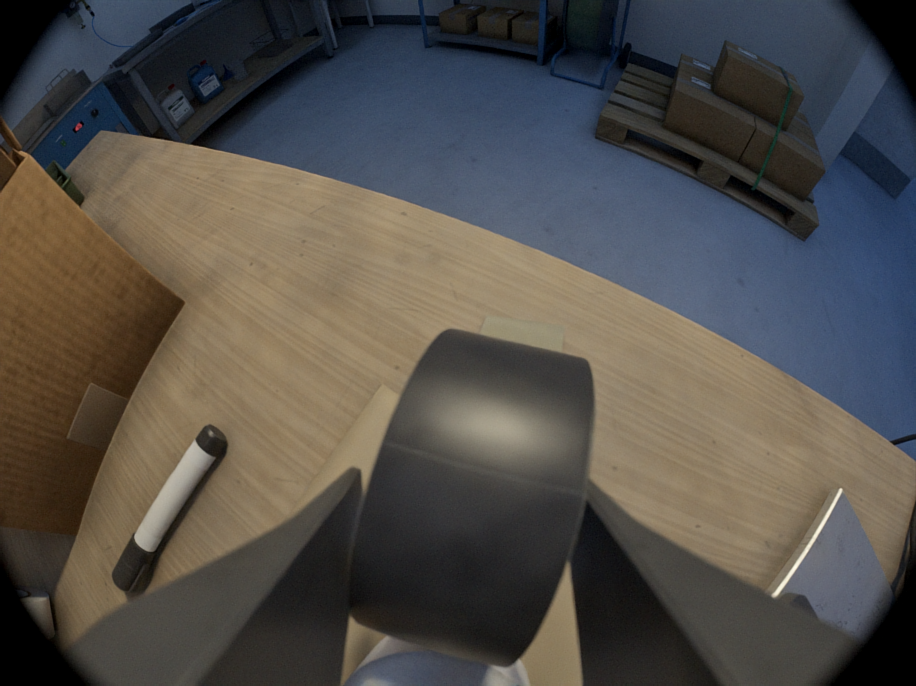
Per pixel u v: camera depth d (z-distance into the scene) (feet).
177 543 0.499
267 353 0.655
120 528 0.504
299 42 6.722
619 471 0.521
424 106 5.734
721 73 3.495
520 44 6.196
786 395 0.531
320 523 0.198
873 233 4.063
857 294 3.571
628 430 0.546
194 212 0.875
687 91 3.834
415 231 0.748
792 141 3.407
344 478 0.261
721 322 3.626
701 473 0.500
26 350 0.353
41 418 0.400
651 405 0.559
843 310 3.495
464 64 6.435
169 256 0.810
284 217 0.808
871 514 0.380
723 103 3.736
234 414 0.607
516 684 0.308
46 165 2.915
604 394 0.576
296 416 0.599
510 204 4.534
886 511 0.369
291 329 0.673
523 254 0.703
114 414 0.594
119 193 1.038
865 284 3.626
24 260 0.315
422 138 5.293
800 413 0.511
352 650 0.422
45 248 0.352
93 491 0.538
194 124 5.478
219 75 6.639
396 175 4.945
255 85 6.066
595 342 0.615
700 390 0.560
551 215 4.414
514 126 5.282
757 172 4.025
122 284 0.547
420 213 0.769
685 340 0.601
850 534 0.354
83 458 0.514
